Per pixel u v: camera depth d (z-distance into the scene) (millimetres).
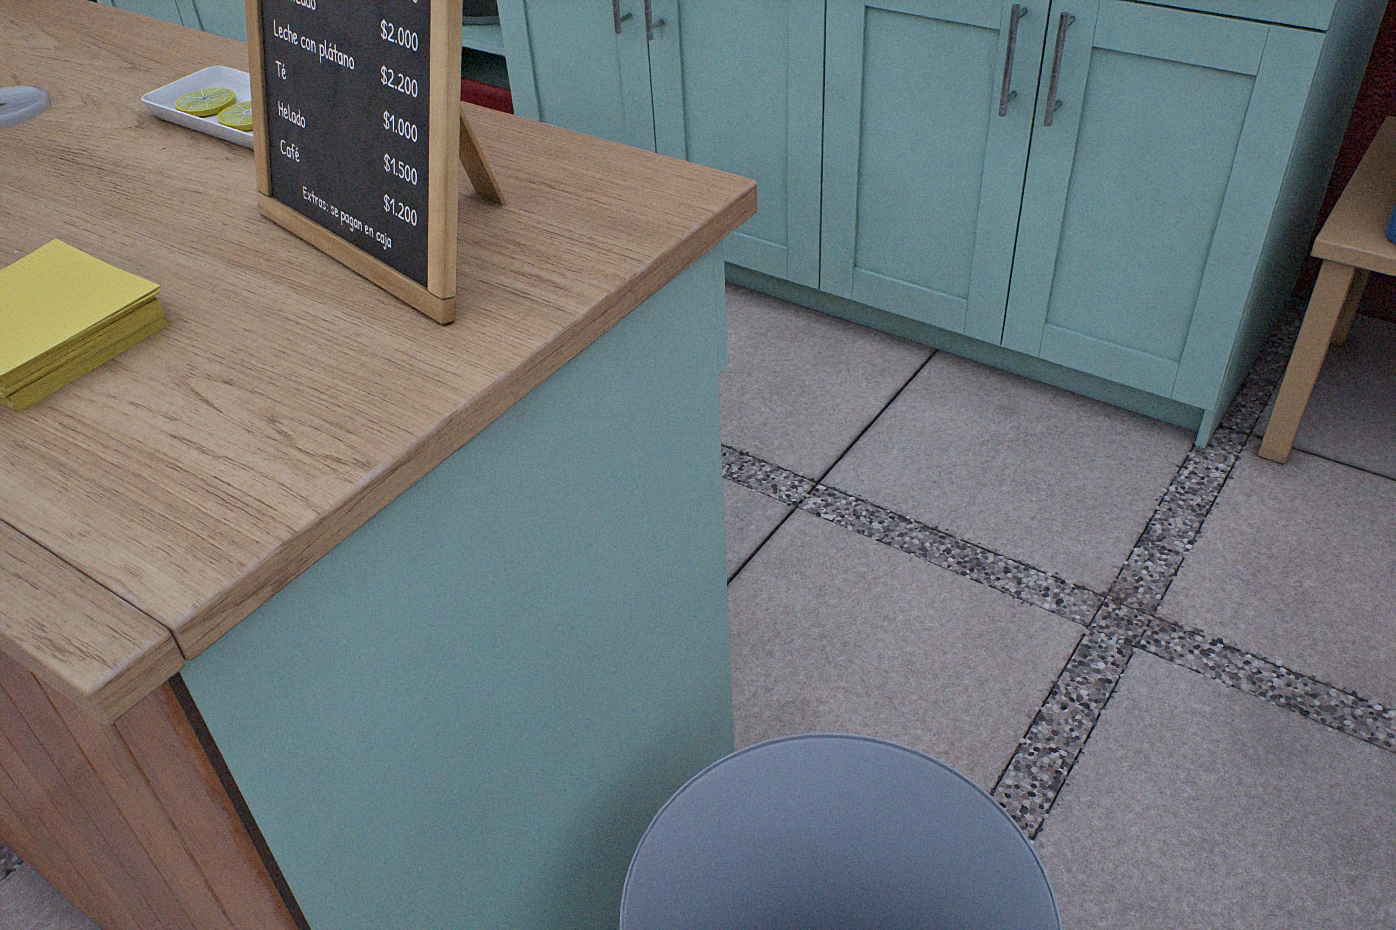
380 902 889
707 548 1147
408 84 753
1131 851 1472
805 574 1860
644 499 1010
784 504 1986
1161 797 1527
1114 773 1558
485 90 3058
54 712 834
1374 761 1551
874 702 1665
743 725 1647
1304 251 2269
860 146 2077
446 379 759
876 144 2056
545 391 839
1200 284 1858
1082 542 1881
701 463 1075
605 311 830
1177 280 1876
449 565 816
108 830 992
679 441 1026
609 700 1086
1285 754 1566
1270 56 1608
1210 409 1962
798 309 2428
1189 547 1861
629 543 1015
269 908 790
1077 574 1829
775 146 2183
